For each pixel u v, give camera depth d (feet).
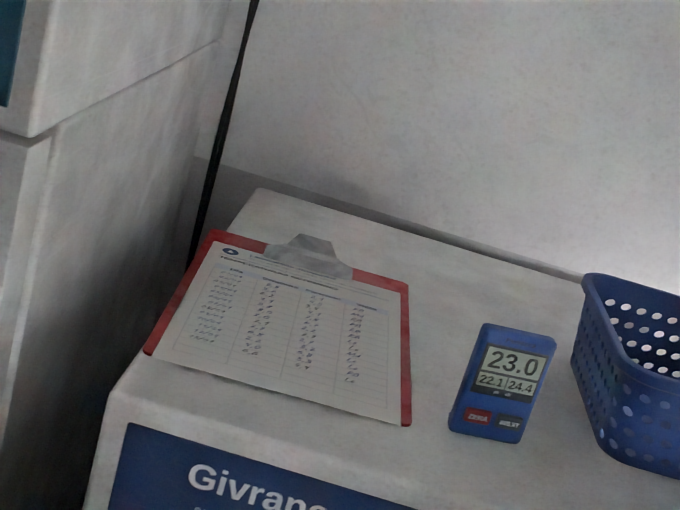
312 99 4.408
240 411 2.577
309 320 3.194
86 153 2.764
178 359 2.713
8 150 2.306
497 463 2.703
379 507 2.512
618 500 2.702
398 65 4.327
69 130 2.555
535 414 3.049
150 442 2.517
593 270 4.527
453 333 3.460
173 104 3.663
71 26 2.337
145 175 3.560
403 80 4.345
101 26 2.558
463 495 2.506
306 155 4.489
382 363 3.052
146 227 3.844
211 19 3.876
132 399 2.497
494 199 4.469
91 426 3.946
